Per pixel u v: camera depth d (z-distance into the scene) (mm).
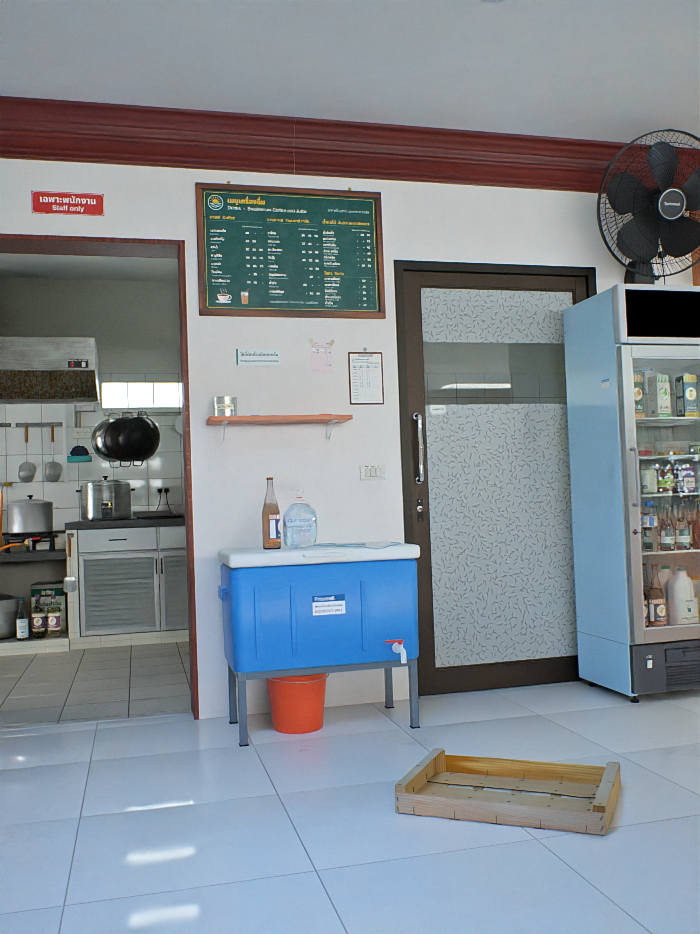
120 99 3622
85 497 5892
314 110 3794
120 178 3734
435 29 3170
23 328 6291
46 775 2992
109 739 3440
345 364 3949
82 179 3695
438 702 3873
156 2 2933
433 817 2469
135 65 3348
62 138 3666
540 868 2101
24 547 6114
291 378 3884
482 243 4141
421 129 4000
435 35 3211
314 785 2789
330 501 3905
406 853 2222
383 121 3929
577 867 2098
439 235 4088
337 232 3957
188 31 3122
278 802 2641
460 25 3148
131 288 6492
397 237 4036
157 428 6448
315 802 2629
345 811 2543
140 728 3598
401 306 4020
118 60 3305
